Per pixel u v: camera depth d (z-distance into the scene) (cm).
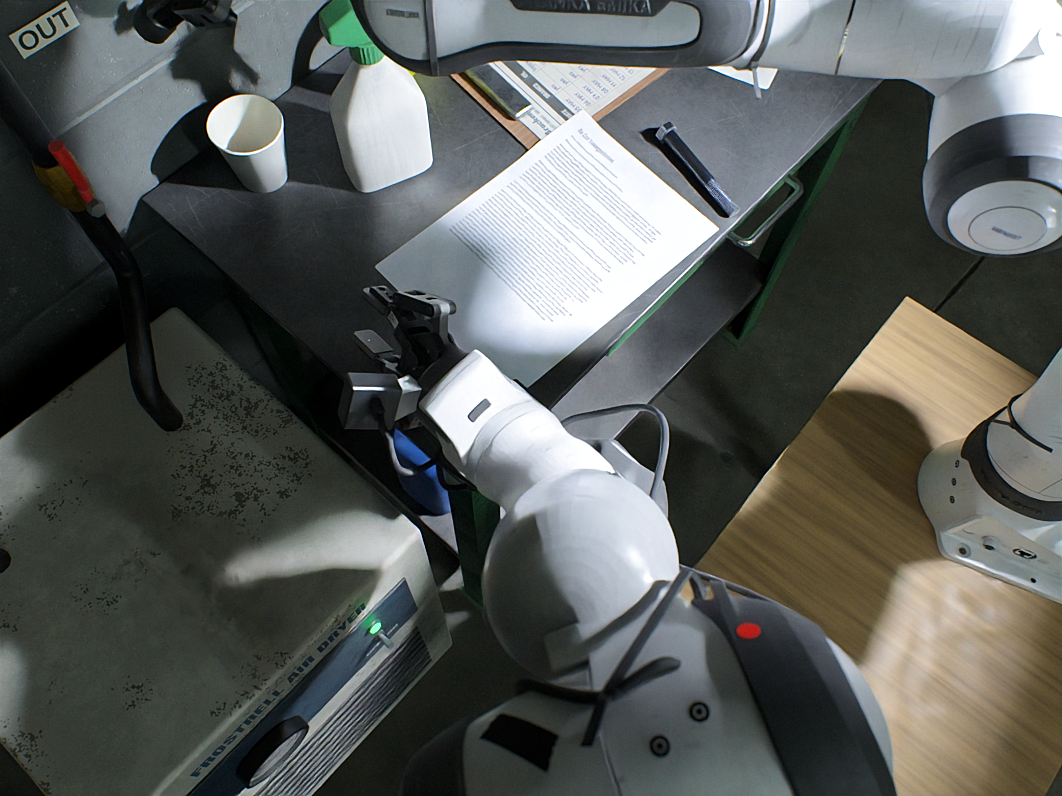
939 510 110.8
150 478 104.4
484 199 110.7
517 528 46.7
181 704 95.0
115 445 105.9
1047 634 107.8
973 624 108.0
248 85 111.7
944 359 121.6
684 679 39.6
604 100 116.4
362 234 108.5
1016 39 57.2
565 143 113.9
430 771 41.2
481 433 73.3
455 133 114.6
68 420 107.0
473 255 107.6
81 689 95.4
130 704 94.9
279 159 106.5
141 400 99.9
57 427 106.6
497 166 112.8
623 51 58.6
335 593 99.6
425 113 104.3
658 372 173.6
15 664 96.3
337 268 106.5
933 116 65.5
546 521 46.0
